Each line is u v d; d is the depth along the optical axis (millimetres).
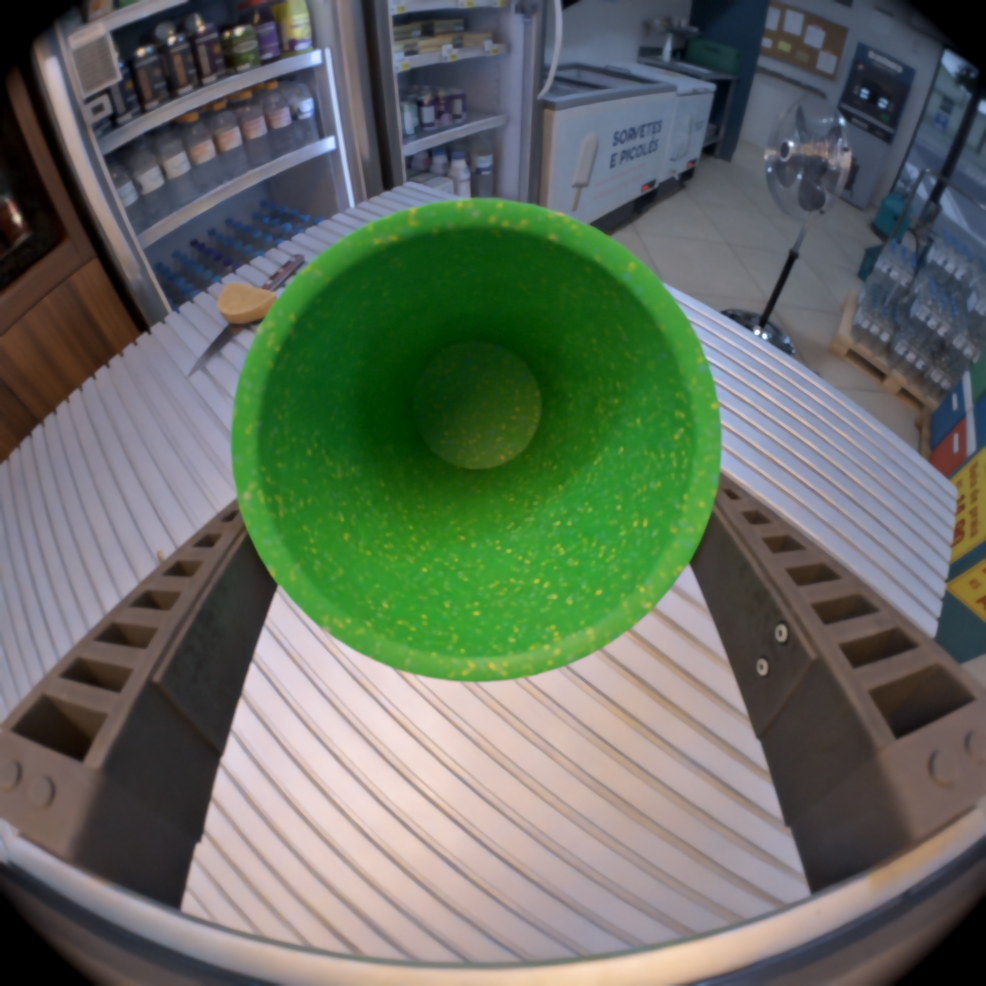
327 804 354
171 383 631
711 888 303
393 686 418
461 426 172
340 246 66
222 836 323
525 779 383
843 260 2525
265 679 414
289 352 75
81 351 744
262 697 404
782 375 643
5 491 523
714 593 79
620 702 410
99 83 401
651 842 335
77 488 539
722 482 86
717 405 74
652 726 396
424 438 173
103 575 461
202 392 617
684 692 412
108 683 51
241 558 75
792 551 65
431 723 400
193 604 61
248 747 386
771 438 581
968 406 1258
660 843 334
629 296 73
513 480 160
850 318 1917
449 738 393
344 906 300
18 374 627
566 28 1849
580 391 129
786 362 659
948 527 505
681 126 2184
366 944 279
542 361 148
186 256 1132
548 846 347
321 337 83
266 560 79
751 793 352
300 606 81
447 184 1418
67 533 489
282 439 84
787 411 605
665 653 433
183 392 619
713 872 312
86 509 523
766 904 284
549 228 67
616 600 87
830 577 61
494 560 119
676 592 479
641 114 1770
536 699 413
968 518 976
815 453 574
